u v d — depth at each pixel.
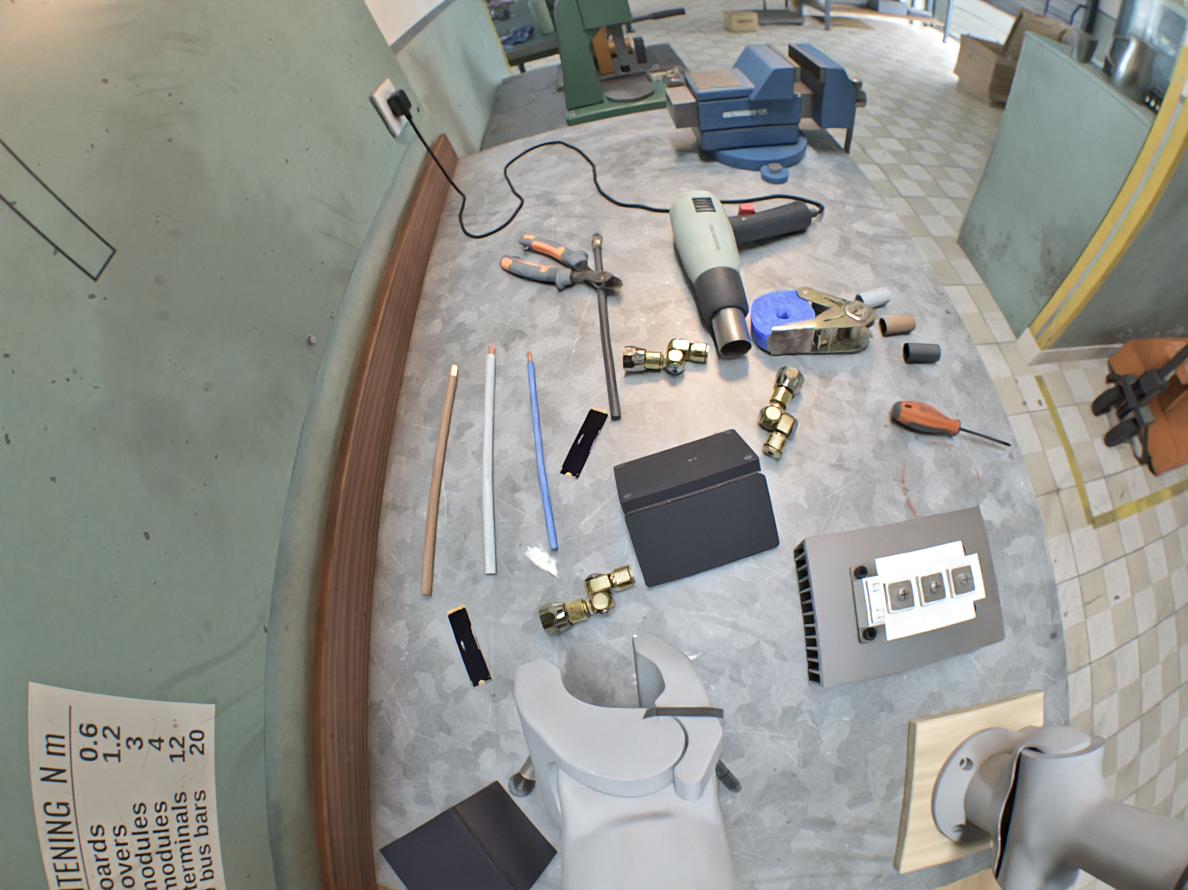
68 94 0.110
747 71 0.479
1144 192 0.384
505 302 0.566
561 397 0.481
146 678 0.185
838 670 0.268
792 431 0.381
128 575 0.193
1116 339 0.885
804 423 0.399
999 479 0.316
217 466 0.284
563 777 0.147
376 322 0.516
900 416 0.356
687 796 0.125
